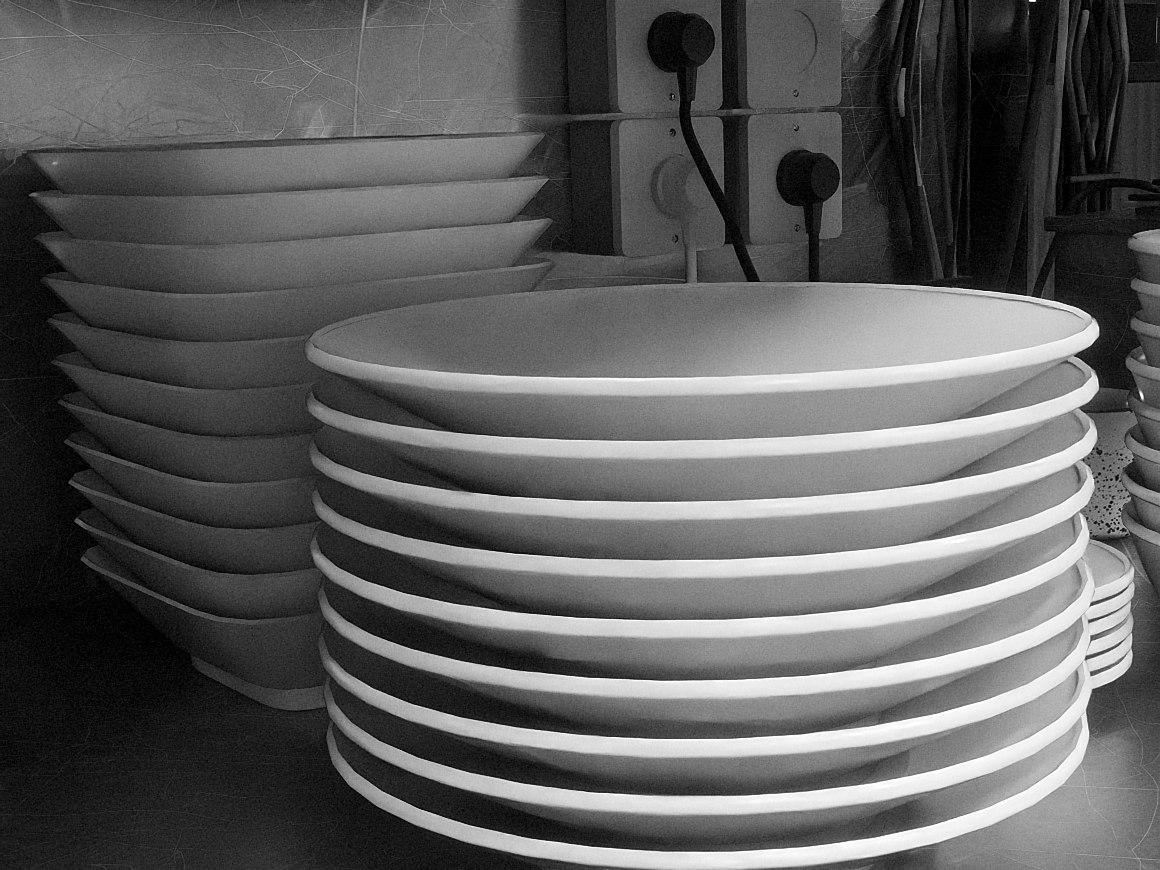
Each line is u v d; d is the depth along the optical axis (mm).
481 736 493
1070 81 1360
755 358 669
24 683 815
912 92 1285
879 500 466
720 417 472
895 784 484
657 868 482
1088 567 574
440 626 513
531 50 1084
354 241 700
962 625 595
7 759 717
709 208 1115
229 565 723
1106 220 1266
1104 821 619
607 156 1077
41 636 890
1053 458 506
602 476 477
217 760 708
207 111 963
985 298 641
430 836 626
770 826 504
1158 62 4077
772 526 469
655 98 1078
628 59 1062
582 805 483
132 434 745
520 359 657
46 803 668
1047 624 513
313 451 556
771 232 1148
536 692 484
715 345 678
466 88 1059
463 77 1057
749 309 693
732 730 513
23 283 915
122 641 877
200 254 676
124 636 885
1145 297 745
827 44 1157
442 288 733
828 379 459
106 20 923
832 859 483
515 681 484
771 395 458
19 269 913
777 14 1128
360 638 527
